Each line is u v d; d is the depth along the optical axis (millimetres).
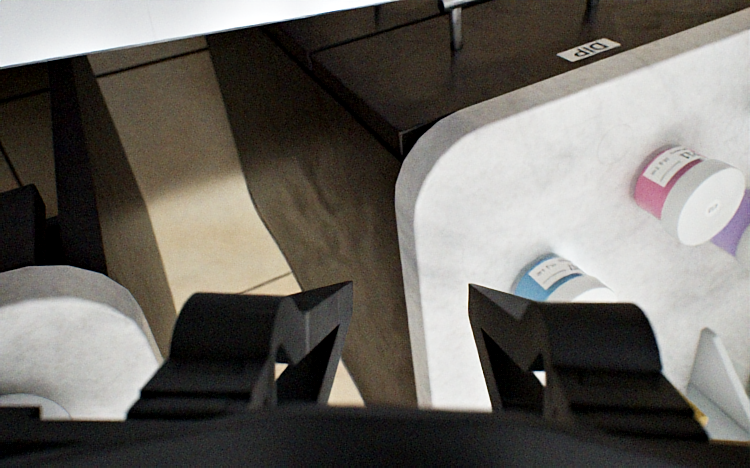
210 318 118
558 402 106
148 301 494
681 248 488
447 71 419
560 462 73
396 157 369
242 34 681
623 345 111
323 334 154
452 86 399
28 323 268
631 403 99
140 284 477
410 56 448
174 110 1047
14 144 959
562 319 115
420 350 417
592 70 382
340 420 74
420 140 352
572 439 72
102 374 296
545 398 115
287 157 679
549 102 355
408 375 505
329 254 640
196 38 1010
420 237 354
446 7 427
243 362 113
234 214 1191
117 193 562
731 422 569
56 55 243
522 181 372
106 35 247
